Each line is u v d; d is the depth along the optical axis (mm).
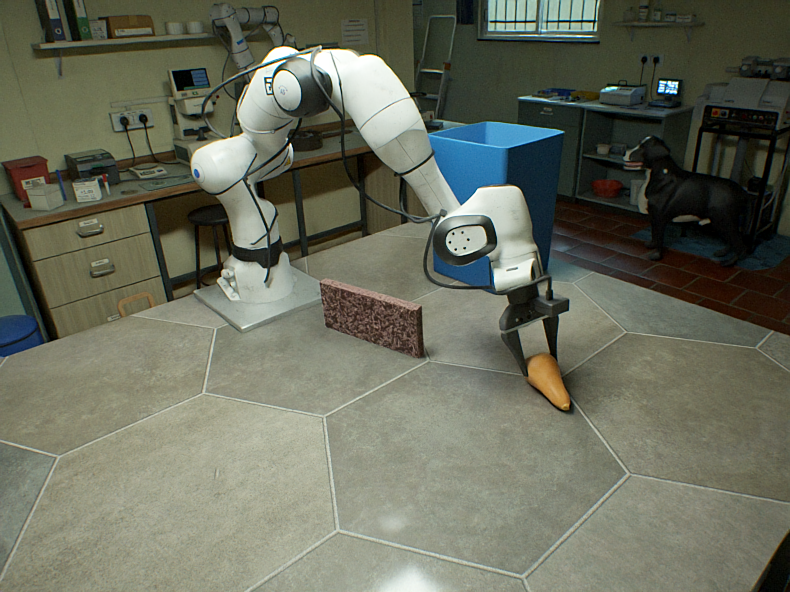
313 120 3583
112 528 803
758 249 3732
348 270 1584
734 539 752
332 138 3441
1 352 2259
